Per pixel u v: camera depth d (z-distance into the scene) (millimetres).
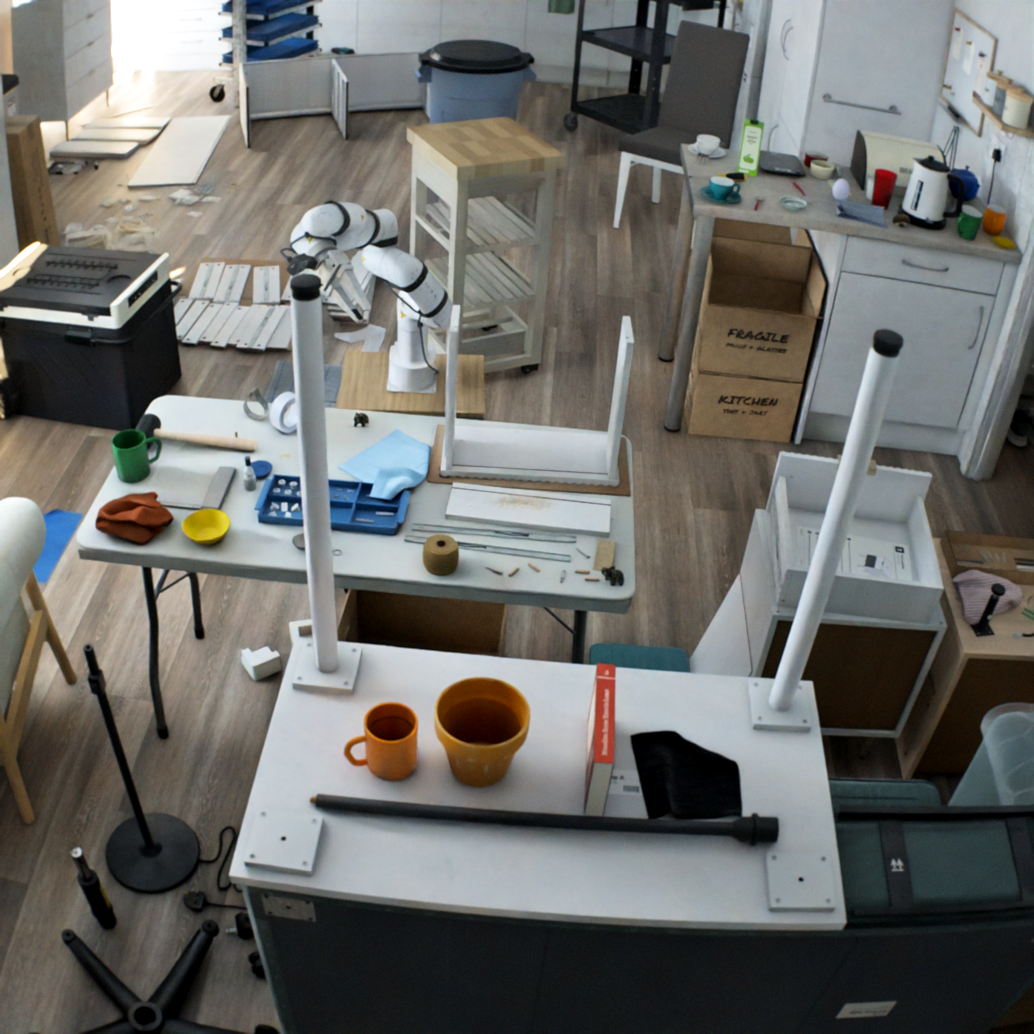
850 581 2438
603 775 1565
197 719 2829
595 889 1519
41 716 2773
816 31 4275
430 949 1610
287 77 6516
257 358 4286
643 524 3615
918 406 3906
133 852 2444
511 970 1638
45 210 4763
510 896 1502
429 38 7346
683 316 3781
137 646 3019
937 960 1598
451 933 1574
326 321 4550
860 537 2697
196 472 2464
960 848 1613
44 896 2325
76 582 3203
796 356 3824
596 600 2237
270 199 5569
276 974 1715
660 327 4691
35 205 4656
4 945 2189
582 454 2575
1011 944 1575
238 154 6104
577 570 2276
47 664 2926
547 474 2504
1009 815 1655
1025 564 2765
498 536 2354
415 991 1709
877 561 2626
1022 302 3499
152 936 2288
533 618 3233
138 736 2761
